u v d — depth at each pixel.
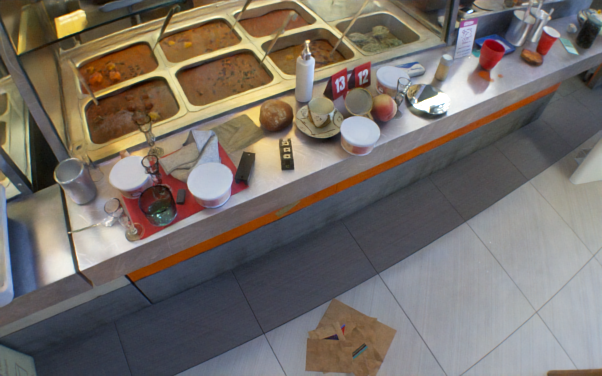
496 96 1.189
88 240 0.855
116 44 1.340
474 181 2.025
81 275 0.838
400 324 1.566
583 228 1.836
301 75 1.048
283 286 1.673
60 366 1.417
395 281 1.686
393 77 1.135
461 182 2.020
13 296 0.760
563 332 1.500
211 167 0.917
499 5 1.612
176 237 0.899
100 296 1.340
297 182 0.978
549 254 1.747
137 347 1.492
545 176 2.055
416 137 1.118
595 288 1.621
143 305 1.566
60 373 1.399
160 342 1.510
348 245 1.794
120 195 0.932
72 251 0.846
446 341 1.514
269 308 1.612
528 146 2.197
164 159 0.985
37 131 1.168
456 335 1.527
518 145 2.199
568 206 1.926
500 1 1.642
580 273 1.676
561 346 1.463
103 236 0.862
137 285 1.406
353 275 1.704
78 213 0.898
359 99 1.094
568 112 2.420
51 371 1.400
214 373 1.443
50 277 0.794
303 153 1.017
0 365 1.151
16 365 1.260
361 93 1.089
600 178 2.010
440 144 1.797
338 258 1.754
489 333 1.524
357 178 1.623
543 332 1.509
